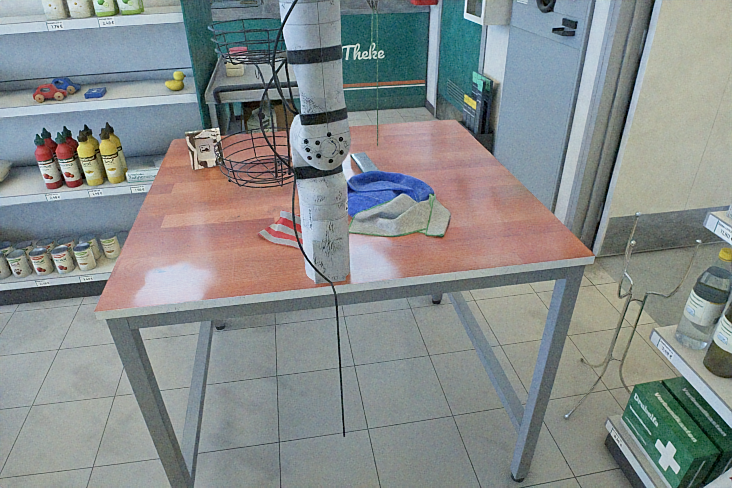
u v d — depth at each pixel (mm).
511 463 1505
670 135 2227
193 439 1395
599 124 2197
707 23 1975
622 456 1514
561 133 2456
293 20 729
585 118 2275
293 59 763
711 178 2397
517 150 2954
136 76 2200
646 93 2096
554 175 2566
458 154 1557
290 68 2421
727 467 1277
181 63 2205
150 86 2102
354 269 1029
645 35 2008
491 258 1056
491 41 3191
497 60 3135
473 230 1156
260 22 4184
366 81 4598
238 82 2203
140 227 1192
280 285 985
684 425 1302
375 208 1202
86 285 2294
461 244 1105
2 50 2047
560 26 2355
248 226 1188
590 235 2521
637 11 1945
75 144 2089
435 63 4387
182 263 1056
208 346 1726
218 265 1048
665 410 1347
